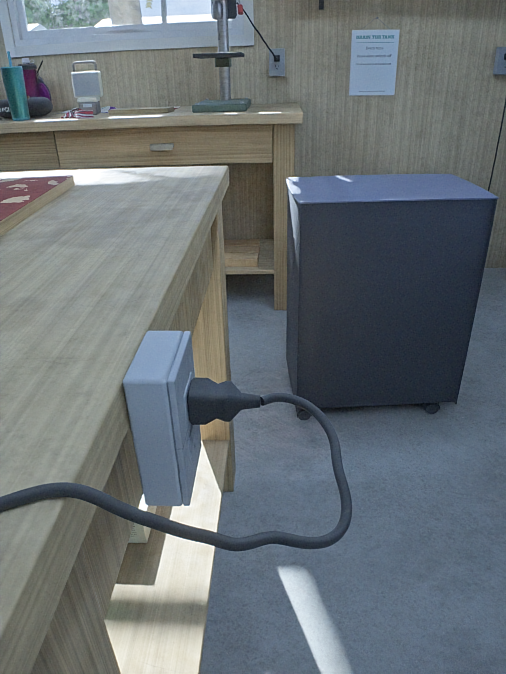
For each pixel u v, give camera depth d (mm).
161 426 340
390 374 1506
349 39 2238
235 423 1590
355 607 1032
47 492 234
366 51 2250
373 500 1291
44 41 2294
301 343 1443
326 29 2223
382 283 1363
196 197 789
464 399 1667
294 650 956
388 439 1501
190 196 796
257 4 2188
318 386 1517
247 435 1536
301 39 2247
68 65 2340
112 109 2069
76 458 264
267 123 1890
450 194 1291
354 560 1134
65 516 240
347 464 1412
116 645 797
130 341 376
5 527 223
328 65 2294
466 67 2265
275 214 2097
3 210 680
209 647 965
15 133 1985
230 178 2565
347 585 1078
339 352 1462
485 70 2267
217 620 1015
